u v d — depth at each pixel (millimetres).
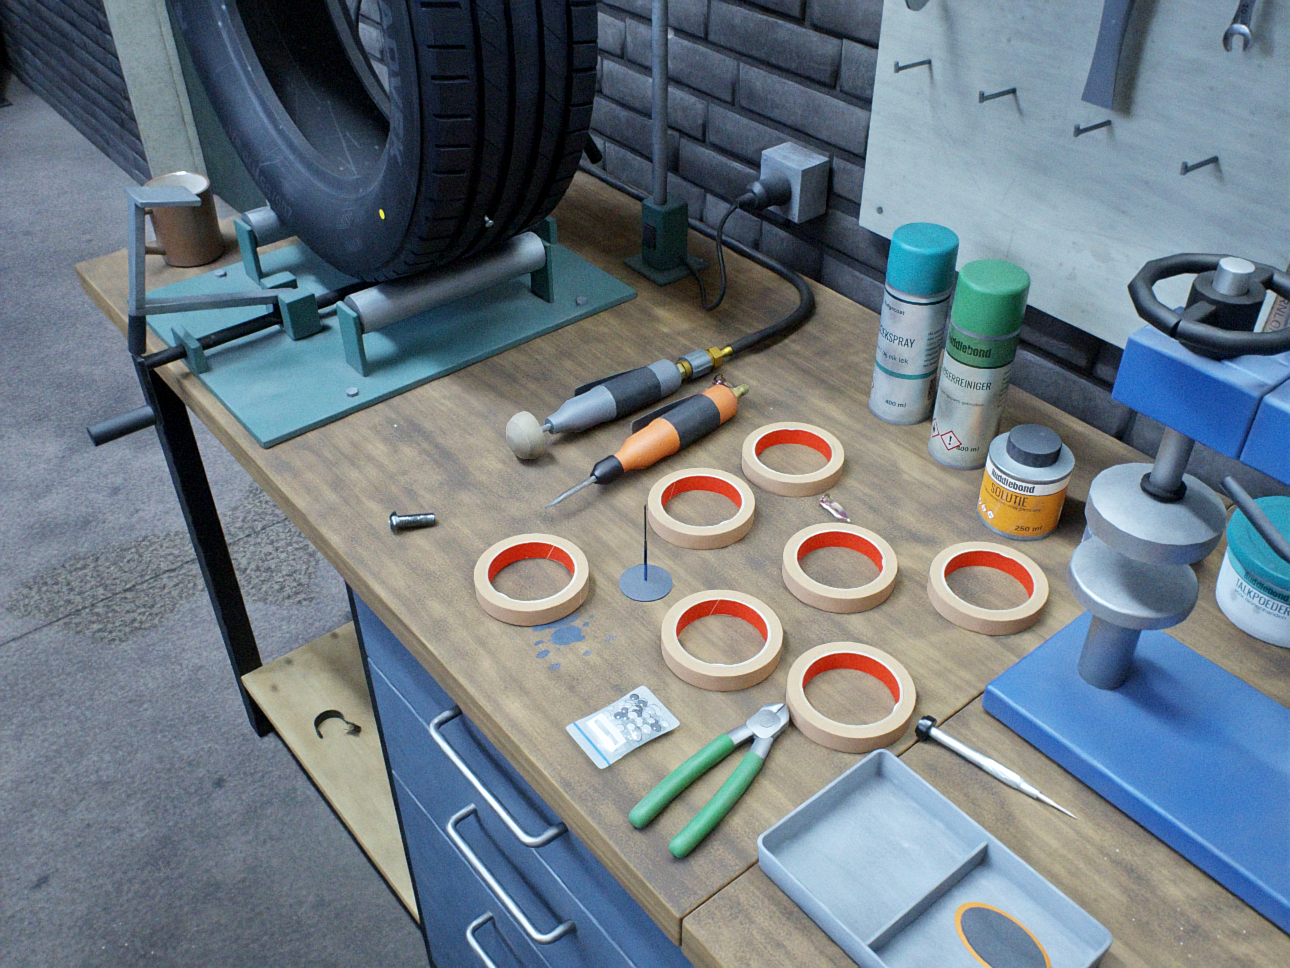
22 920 1809
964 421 1157
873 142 1320
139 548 2471
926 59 1220
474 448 1224
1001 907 809
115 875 1869
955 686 968
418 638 1018
